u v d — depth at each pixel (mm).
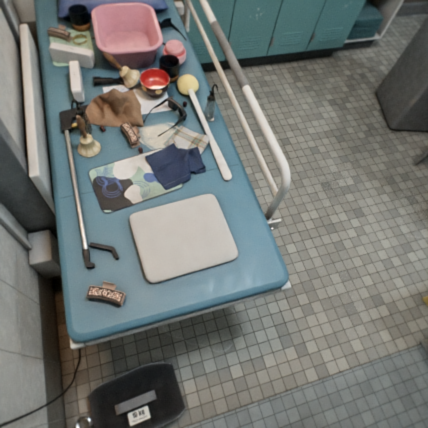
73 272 967
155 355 1385
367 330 1511
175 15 1611
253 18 1935
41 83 1360
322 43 2243
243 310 1508
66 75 1351
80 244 1010
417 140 2119
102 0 1487
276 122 2088
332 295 1577
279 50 2192
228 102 2136
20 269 1131
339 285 1604
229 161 1212
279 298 1547
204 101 1348
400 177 1960
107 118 1240
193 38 1938
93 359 1358
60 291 1477
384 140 2094
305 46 2224
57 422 1163
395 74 2083
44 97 1288
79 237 1021
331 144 2039
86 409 1274
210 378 1362
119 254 1006
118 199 1094
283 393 1356
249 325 1477
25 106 1124
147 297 951
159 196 1115
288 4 1920
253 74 2288
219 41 1263
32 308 1163
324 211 1800
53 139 1191
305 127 2089
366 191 1889
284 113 2132
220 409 1312
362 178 1932
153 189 1124
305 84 2284
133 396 1221
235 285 990
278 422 1305
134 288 960
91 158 1166
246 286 992
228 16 1880
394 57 2520
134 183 1129
